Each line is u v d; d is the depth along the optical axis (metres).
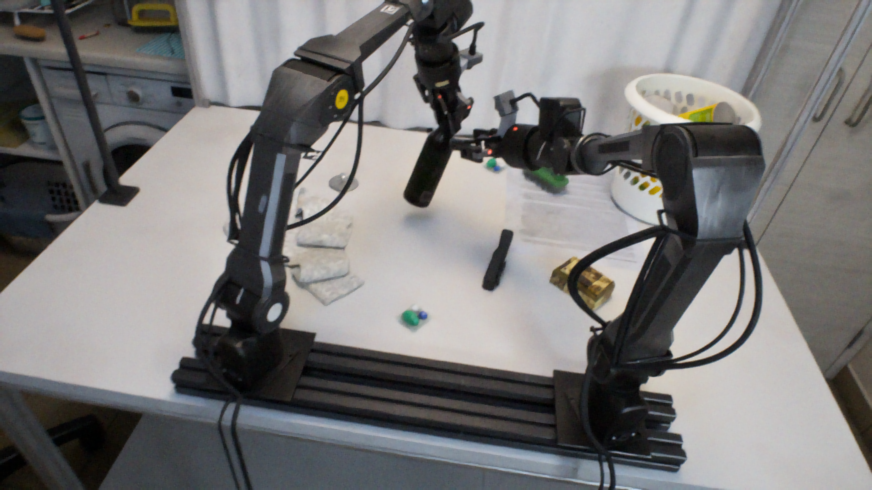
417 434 0.780
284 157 0.635
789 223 1.608
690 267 0.547
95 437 1.547
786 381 0.906
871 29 1.252
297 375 0.786
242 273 0.694
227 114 1.466
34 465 1.025
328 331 0.914
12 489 1.461
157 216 1.111
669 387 0.879
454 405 0.775
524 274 1.063
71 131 1.760
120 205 1.125
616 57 1.293
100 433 1.558
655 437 0.759
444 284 1.024
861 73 1.317
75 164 1.845
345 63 0.651
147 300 0.934
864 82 1.329
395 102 1.431
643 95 1.224
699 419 0.836
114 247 1.029
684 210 0.520
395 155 1.369
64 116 1.726
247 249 0.682
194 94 1.463
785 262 1.698
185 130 1.384
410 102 1.438
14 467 1.401
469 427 0.754
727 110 1.153
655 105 1.154
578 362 0.905
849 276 1.700
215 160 1.288
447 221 1.175
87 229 1.063
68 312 0.899
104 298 0.929
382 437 0.776
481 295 1.009
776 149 1.470
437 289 1.012
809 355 0.956
